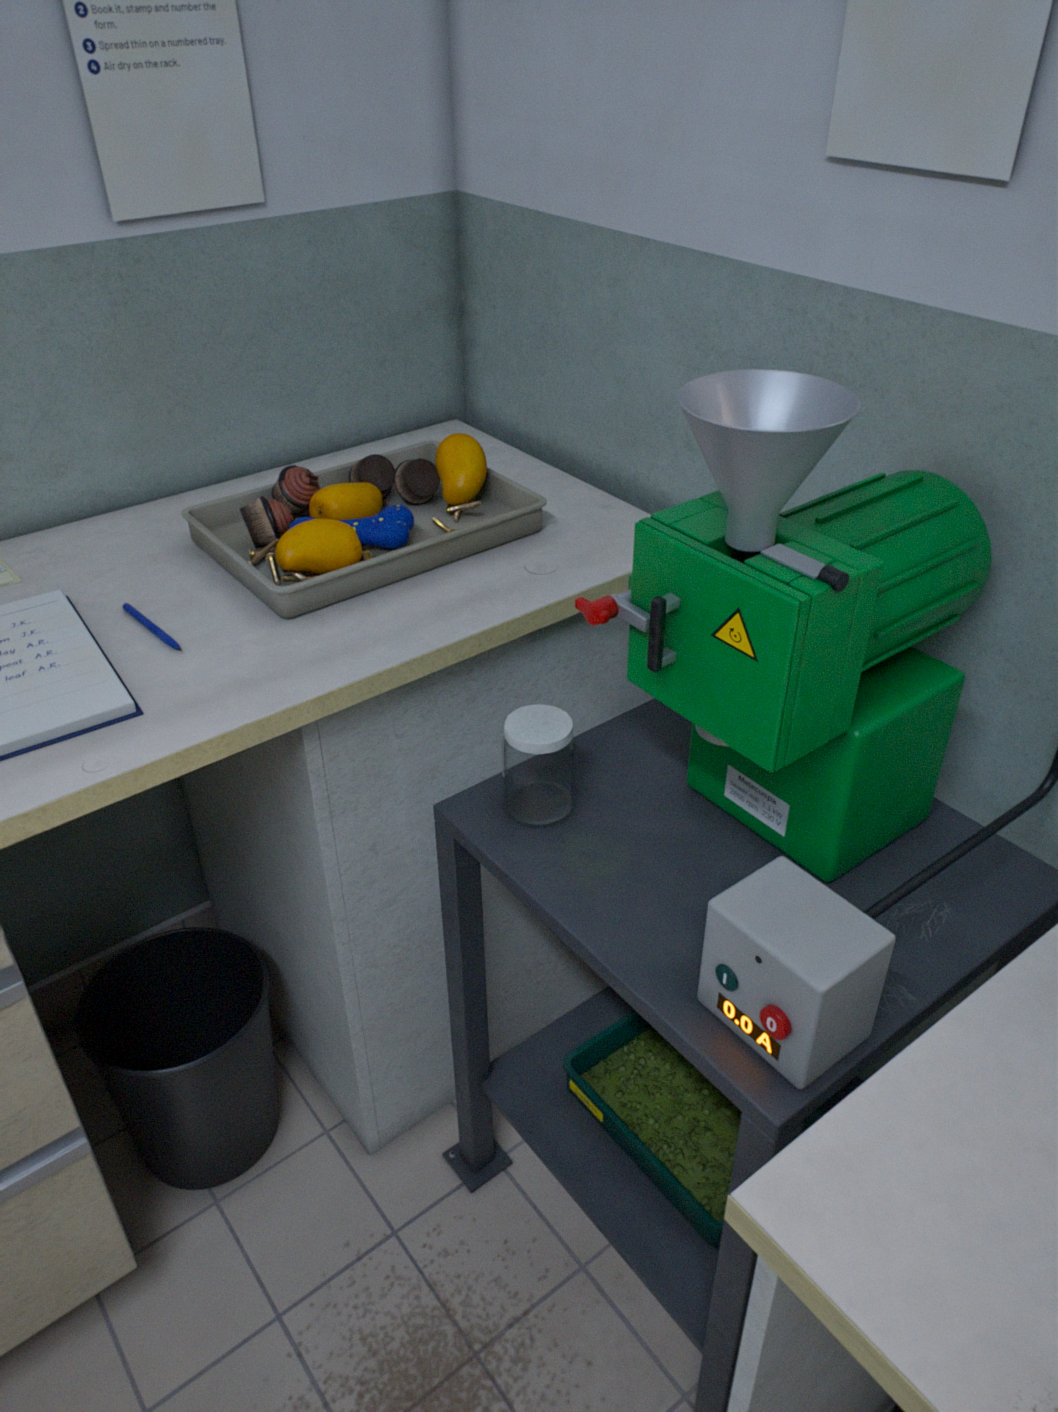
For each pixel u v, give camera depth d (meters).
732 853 1.204
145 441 1.543
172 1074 1.457
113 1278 1.441
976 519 1.089
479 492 1.576
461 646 1.258
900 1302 0.687
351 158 1.542
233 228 1.485
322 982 1.554
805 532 0.988
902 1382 0.656
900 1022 1.014
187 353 1.523
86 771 1.057
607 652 1.495
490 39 1.484
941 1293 0.692
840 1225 0.727
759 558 0.948
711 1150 1.455
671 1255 1.351
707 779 1.260
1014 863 1.187
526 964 1.729
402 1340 1.478
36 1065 1.197
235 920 1.881
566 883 1.168
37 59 1.268
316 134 1.498
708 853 1.204
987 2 0.955
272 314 1.573
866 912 1.019
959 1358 0.661
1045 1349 0.666
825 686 0.978
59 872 1.783
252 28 1.391
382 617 1.295
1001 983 0.893
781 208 1.205
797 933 0.926
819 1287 0.696
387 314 1.686
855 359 1.197
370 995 1.518
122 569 1.403
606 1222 1.386
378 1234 1.598
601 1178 1.434
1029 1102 0.803
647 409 1.494
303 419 1.679
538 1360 1.456
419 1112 1.732
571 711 1.506
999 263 1.034
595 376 1.557
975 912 1.128
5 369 1.392
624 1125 1.431
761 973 0.933
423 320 1.730
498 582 1.364
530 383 1.687
